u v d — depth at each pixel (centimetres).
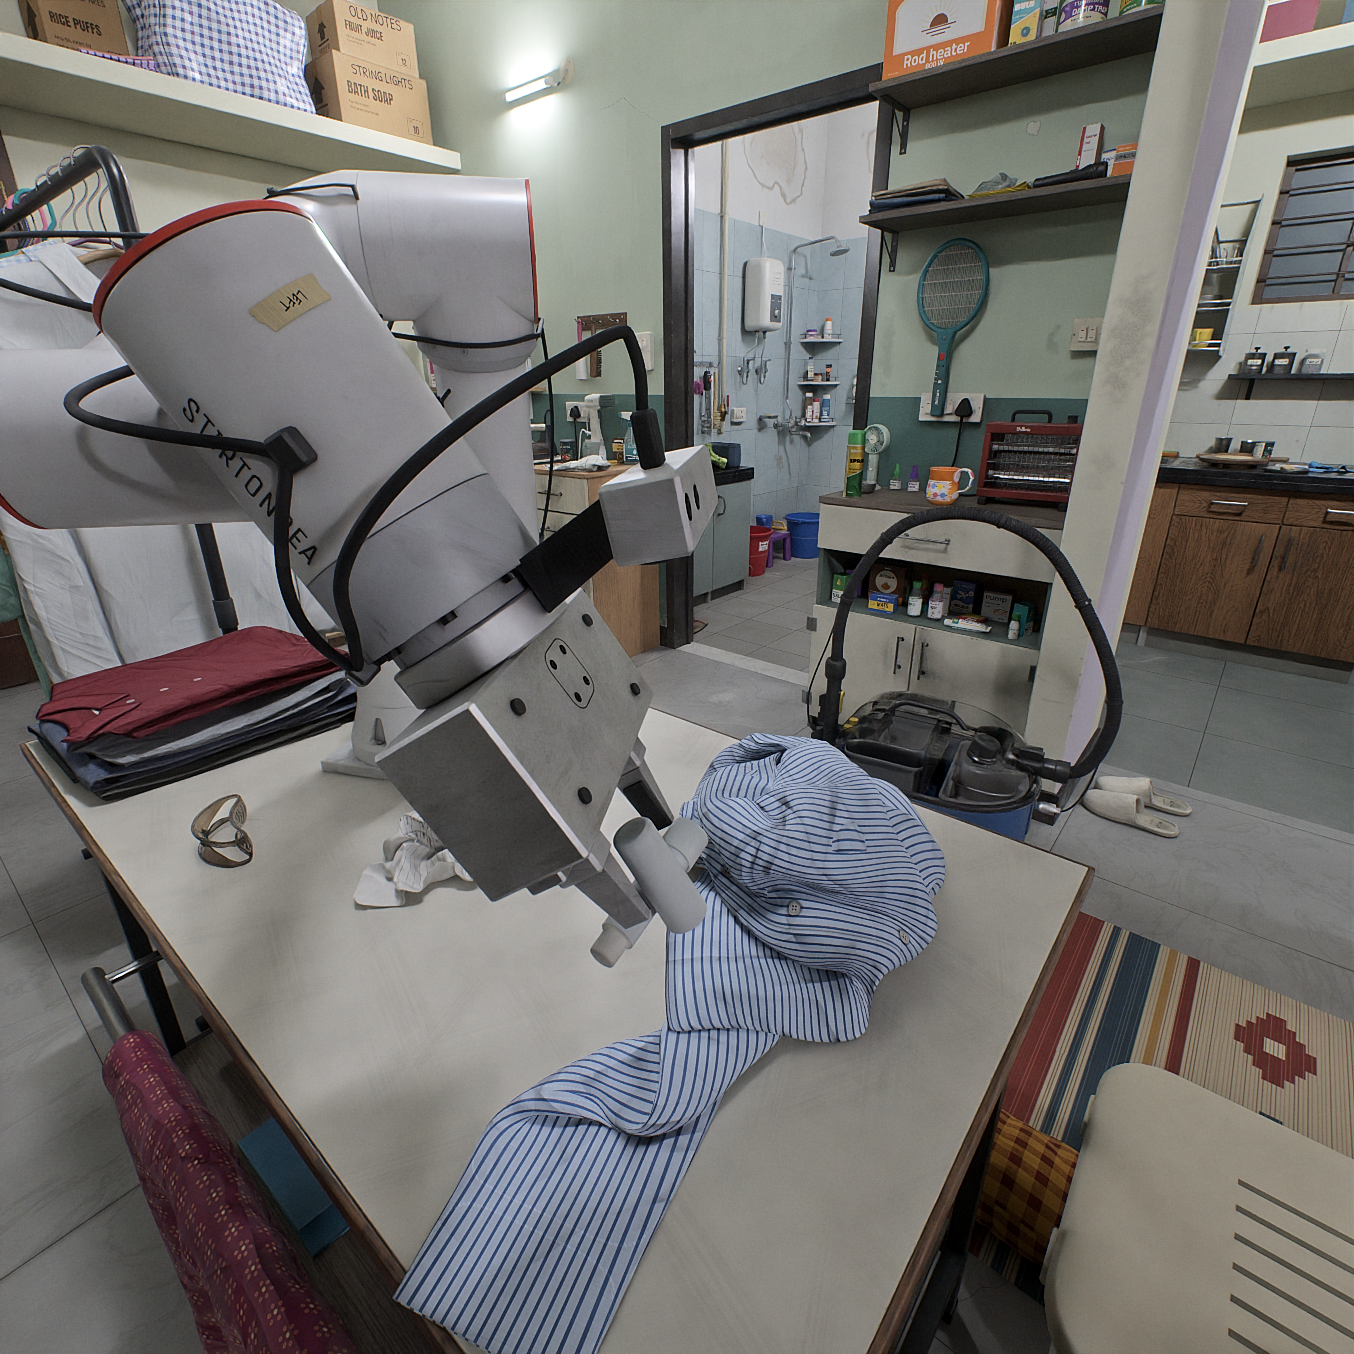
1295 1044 136.4
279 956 60.8
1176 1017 142.3
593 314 315.0
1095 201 187.8
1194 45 141.7
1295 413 326.5
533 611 25.8
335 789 85.8
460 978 58.5
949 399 226.7
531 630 25.5
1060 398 209.9
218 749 91.2
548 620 26.2
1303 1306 55.7
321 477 22.5
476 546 24.4
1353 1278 57.4
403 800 83.5
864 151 458.1
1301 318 316.5
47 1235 107.0
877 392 244.1
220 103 266.2
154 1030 140.9
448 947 61.7
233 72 273.7
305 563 23.9
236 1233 48.5
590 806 24.9
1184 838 198.6
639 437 22.5
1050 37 171.4
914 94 202.0
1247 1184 64.1
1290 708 276.9
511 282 62.1
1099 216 192.0
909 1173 44.0
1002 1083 50.4
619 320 304.6
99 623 116.8
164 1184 53.8
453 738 22.2
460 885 69.3
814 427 535.0
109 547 115.5
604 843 26.8
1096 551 178.2
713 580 406.0
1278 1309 55.5
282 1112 47.8
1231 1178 64.7
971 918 64.8
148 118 274.2
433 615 23.8
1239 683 299.9
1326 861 188.9
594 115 285.3
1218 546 310.9
